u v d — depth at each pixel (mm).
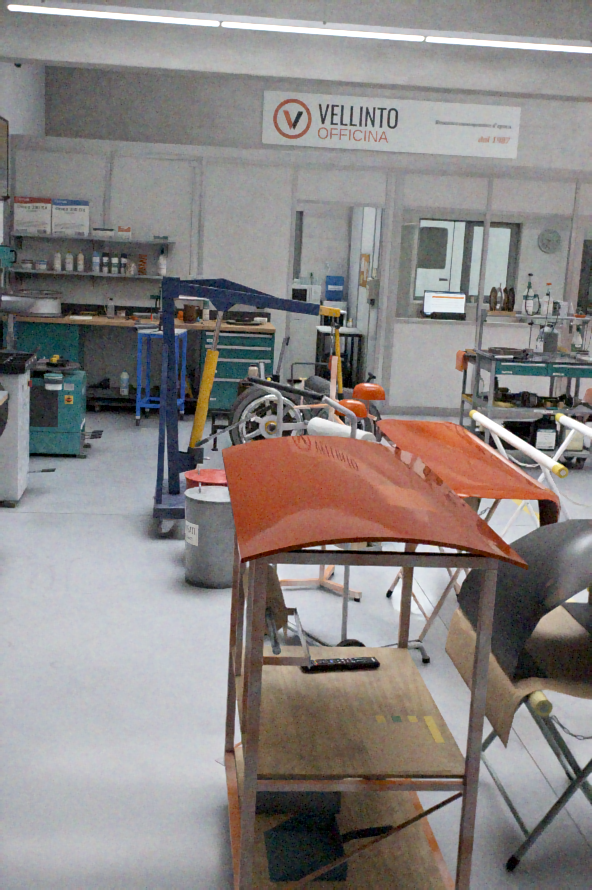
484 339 11459
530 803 3674
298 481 3018
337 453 3377
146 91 13236
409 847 3056
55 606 5279
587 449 9205
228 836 3375
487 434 8959
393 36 8058
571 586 3158
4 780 3639
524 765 3936
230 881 3147
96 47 8460
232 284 6605
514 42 8159
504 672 3259
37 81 12441
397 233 11152
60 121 13207
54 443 8522
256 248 11056
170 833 3375
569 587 3160
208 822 3448
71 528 6618
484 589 2628
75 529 6601
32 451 8518
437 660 4862
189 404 11282
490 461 4941
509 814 3596
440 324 11384
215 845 3323
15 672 4496
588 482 8689
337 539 2464
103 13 7838
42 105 12931
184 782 3685
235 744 3601
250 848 2697
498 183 11167
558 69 8825
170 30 8488
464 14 8675
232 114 13381
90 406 10965
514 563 2516
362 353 12616
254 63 8592
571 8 8746
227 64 8575
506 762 3951
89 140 10692
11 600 5330
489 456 5069
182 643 4898
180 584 5696
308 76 8650
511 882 3219
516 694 3124
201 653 4795
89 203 10819
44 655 4685
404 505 2790
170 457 6736
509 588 3390
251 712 2630
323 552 2577
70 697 4289
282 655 3448
